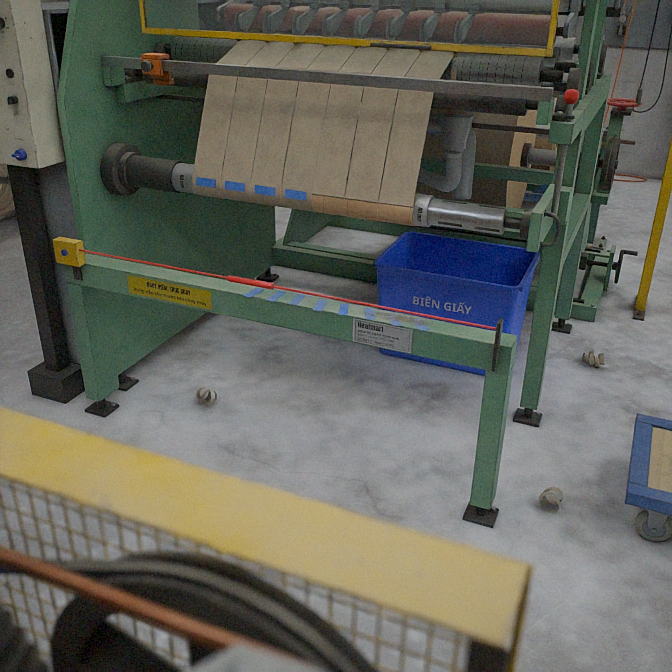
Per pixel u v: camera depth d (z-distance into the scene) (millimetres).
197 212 2983
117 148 2408
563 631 1765
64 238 2265
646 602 1849
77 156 2302
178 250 2910
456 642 524
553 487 2161
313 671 364
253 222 3431
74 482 537
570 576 1924
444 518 2120
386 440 2463
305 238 4001
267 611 511
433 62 2143
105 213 2473
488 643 417
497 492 2227
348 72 2166
